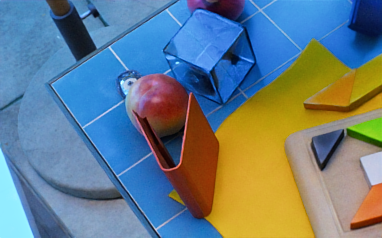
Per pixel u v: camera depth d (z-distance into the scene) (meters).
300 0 1.237
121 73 1.235
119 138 1.182
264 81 1.177
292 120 1.132
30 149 2.059
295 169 1.076
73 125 1.212
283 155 1.106
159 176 1.135
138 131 1.181
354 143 1.075
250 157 1.117
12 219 1.232
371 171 1.032
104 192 1.966
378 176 1.027
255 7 1.249
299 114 1.134
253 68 1.192
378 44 1.165
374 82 1.114
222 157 1.127
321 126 1.094
